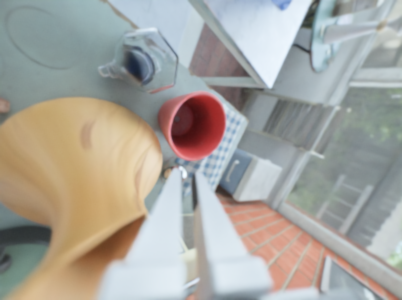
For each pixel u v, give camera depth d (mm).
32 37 148
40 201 106
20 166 110
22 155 111
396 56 999
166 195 88
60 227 84
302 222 1108
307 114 1184
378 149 2498
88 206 90
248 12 315
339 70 1175
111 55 191
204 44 1117
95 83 192
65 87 176
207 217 82
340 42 1011
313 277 602
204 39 1101
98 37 177
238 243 73
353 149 2685
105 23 176
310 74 1322
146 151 169
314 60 878
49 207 101
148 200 320
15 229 191
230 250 69
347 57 1153
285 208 1208
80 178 107
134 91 223
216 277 55
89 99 153
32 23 145
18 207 119
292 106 1272
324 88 1219
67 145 118
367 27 719
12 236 183
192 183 118
